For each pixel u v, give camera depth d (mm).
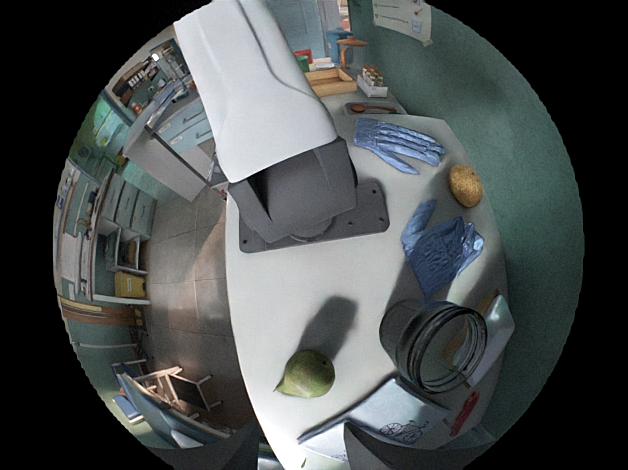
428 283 204
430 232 213
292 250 241
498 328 153
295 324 219
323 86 411
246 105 60
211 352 1028
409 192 240
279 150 82
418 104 343
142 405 294
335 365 201
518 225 154
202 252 1202
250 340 220
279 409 190
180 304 1134
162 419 280
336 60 509
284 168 101
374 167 255
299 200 106
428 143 243
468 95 155
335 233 228
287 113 69
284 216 110
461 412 134
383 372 191
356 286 222
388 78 416
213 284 1137
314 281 229
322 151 86
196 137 587
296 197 105
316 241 231
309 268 233
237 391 942
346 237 231
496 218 212
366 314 213
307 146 85
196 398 748
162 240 1296
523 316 129
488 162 195
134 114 912
